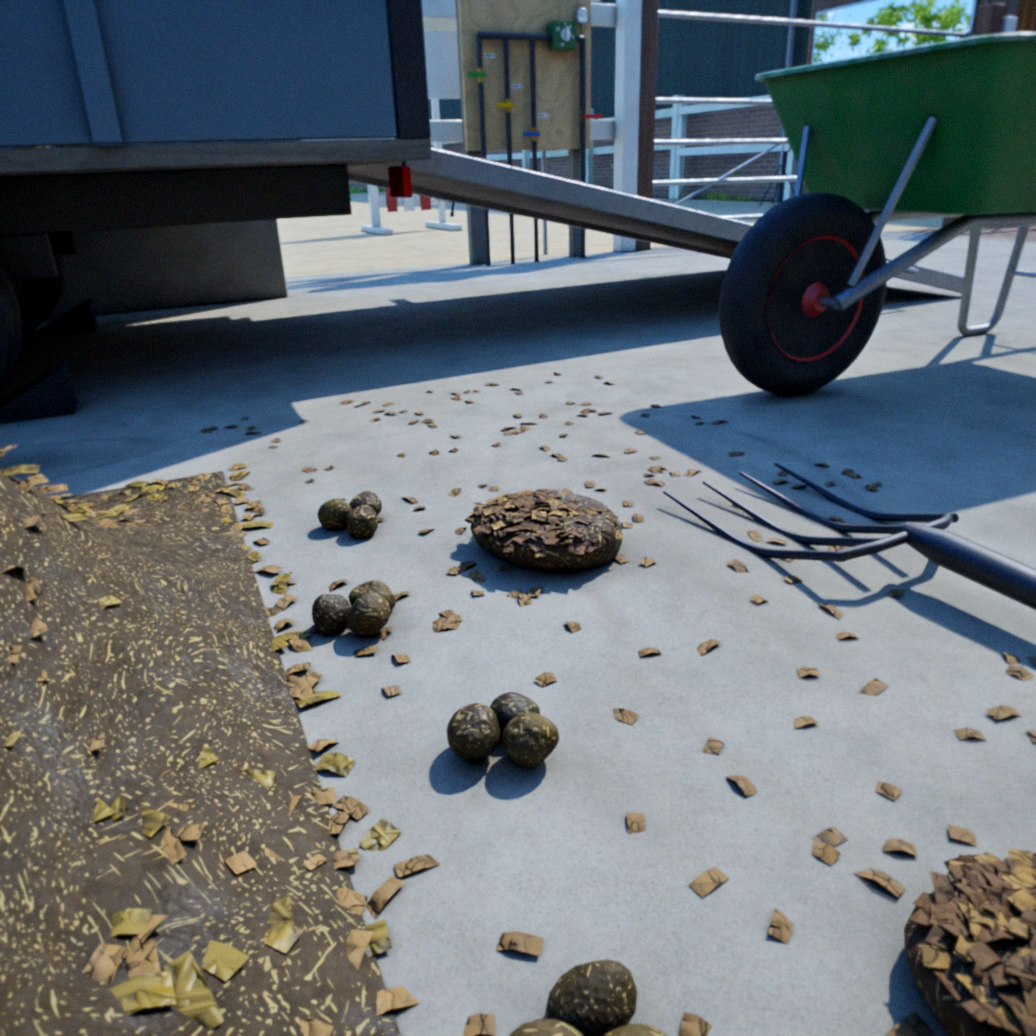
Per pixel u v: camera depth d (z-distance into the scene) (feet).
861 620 2.738
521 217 26.895
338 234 21.818
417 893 1.751
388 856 1.849
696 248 11.594
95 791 1.769
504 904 1.718
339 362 6.767
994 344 6.728
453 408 5.342
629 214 6.911
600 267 12.661
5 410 5.315
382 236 20.540
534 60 12.429
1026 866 1.540
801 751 2.138
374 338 7.712
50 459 4.612
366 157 5.269
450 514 3.692
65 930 1.395
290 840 1.834
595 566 3.128
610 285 10.690
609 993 1.405
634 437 4.660
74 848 1.586
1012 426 4.660
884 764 2.081
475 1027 1.459
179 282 9.920
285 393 5.852
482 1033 1.445
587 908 1.703
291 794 1.989
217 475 4.253
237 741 2.074
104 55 4.425
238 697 2.262
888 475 3.988
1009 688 2.360
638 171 14.406
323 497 3.934
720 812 1.945
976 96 4.127
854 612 2.788
